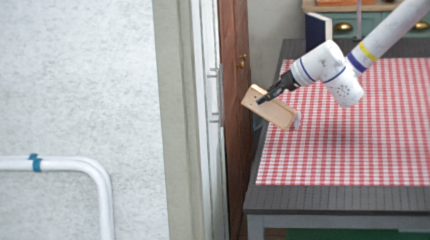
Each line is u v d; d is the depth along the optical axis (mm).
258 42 5746
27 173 1858
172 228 1857
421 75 4320
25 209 1885
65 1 1731
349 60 3667
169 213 1847
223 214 3871
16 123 1824
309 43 4482
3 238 1913
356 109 3974
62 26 1748
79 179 1849
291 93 4191
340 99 3576
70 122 1811
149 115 1787
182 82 1762
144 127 1797
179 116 1777
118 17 1730
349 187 3301
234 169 4270
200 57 3291
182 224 1852
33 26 1754
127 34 1739
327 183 3338
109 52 1754
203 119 3353
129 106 1786
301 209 3169
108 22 1735
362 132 3744
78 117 1805
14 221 1897
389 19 3603
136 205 1854
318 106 4028
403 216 3143
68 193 1862
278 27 5700
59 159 1821
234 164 4271
